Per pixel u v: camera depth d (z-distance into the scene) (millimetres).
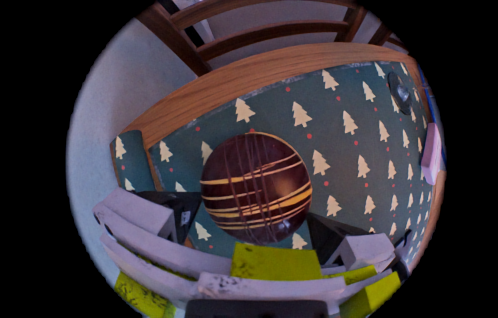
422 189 136
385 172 141
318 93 138
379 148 138
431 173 105
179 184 157
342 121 139
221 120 147
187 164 154
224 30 816
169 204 79
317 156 145
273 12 769
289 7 748
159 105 149
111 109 185
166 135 152
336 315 177
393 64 119
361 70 129
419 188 137
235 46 263
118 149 116
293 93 140
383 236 74
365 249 64
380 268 65
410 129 130
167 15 110
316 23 216
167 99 148
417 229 143
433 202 134
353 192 146
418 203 139
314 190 149
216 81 143
